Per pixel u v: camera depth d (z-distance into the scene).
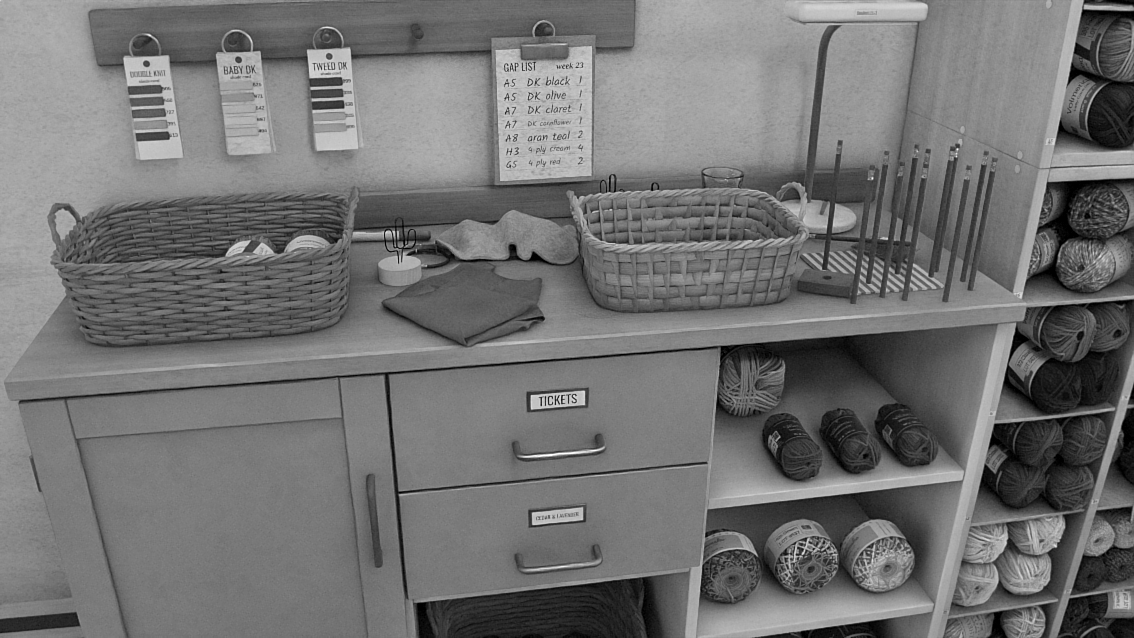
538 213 1.571
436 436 1.209
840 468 1.424
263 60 1.422
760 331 1.214
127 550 1.204
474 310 1.199
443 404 1.191
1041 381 1.463
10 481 1.635
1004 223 1.377
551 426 1.231
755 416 1.563
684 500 1.319
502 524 1.283
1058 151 1.300
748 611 1.513
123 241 1.310
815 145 1.539
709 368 1.236
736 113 1.584
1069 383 1.448
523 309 1.208
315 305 1.166
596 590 1.793
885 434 1.456
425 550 1.279
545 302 1.269
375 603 1.297
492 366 1.181
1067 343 1.419
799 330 1.224
